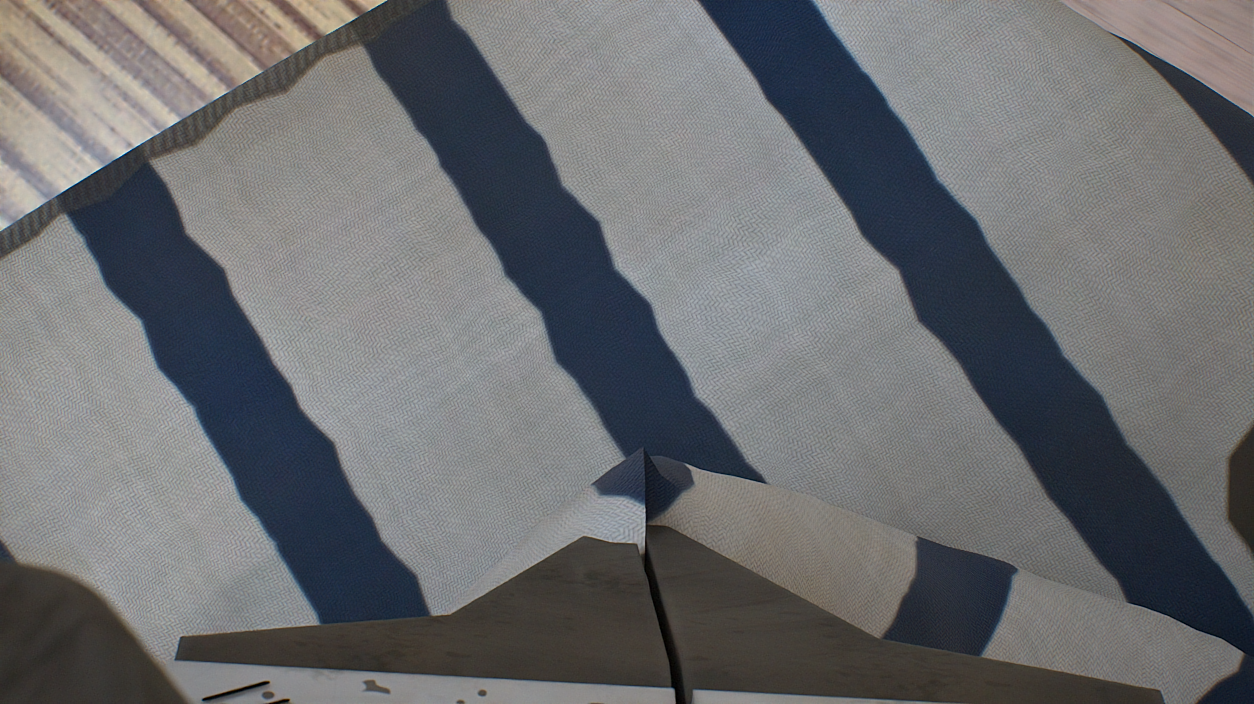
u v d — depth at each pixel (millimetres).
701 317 381
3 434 385
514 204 390
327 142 391
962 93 368
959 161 369
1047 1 371
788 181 380
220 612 382
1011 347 372
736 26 380
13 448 385
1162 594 375
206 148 391
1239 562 369
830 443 378
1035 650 332
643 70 388
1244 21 393
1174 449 368
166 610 382
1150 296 364
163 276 388
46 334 387
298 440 385
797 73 377
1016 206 367
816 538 305
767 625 238
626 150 389
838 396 377
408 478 384
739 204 383
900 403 376
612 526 268
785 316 379
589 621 235
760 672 223
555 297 386
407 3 394
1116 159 365
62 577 89
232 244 389
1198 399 365
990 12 369
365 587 382
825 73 375
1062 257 366
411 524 383
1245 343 362
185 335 387
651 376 380
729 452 379
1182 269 363
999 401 374
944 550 334
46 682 81
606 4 388
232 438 386
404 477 384
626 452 380
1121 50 370
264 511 384
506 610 237
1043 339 370
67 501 384
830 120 376
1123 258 364
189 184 391
